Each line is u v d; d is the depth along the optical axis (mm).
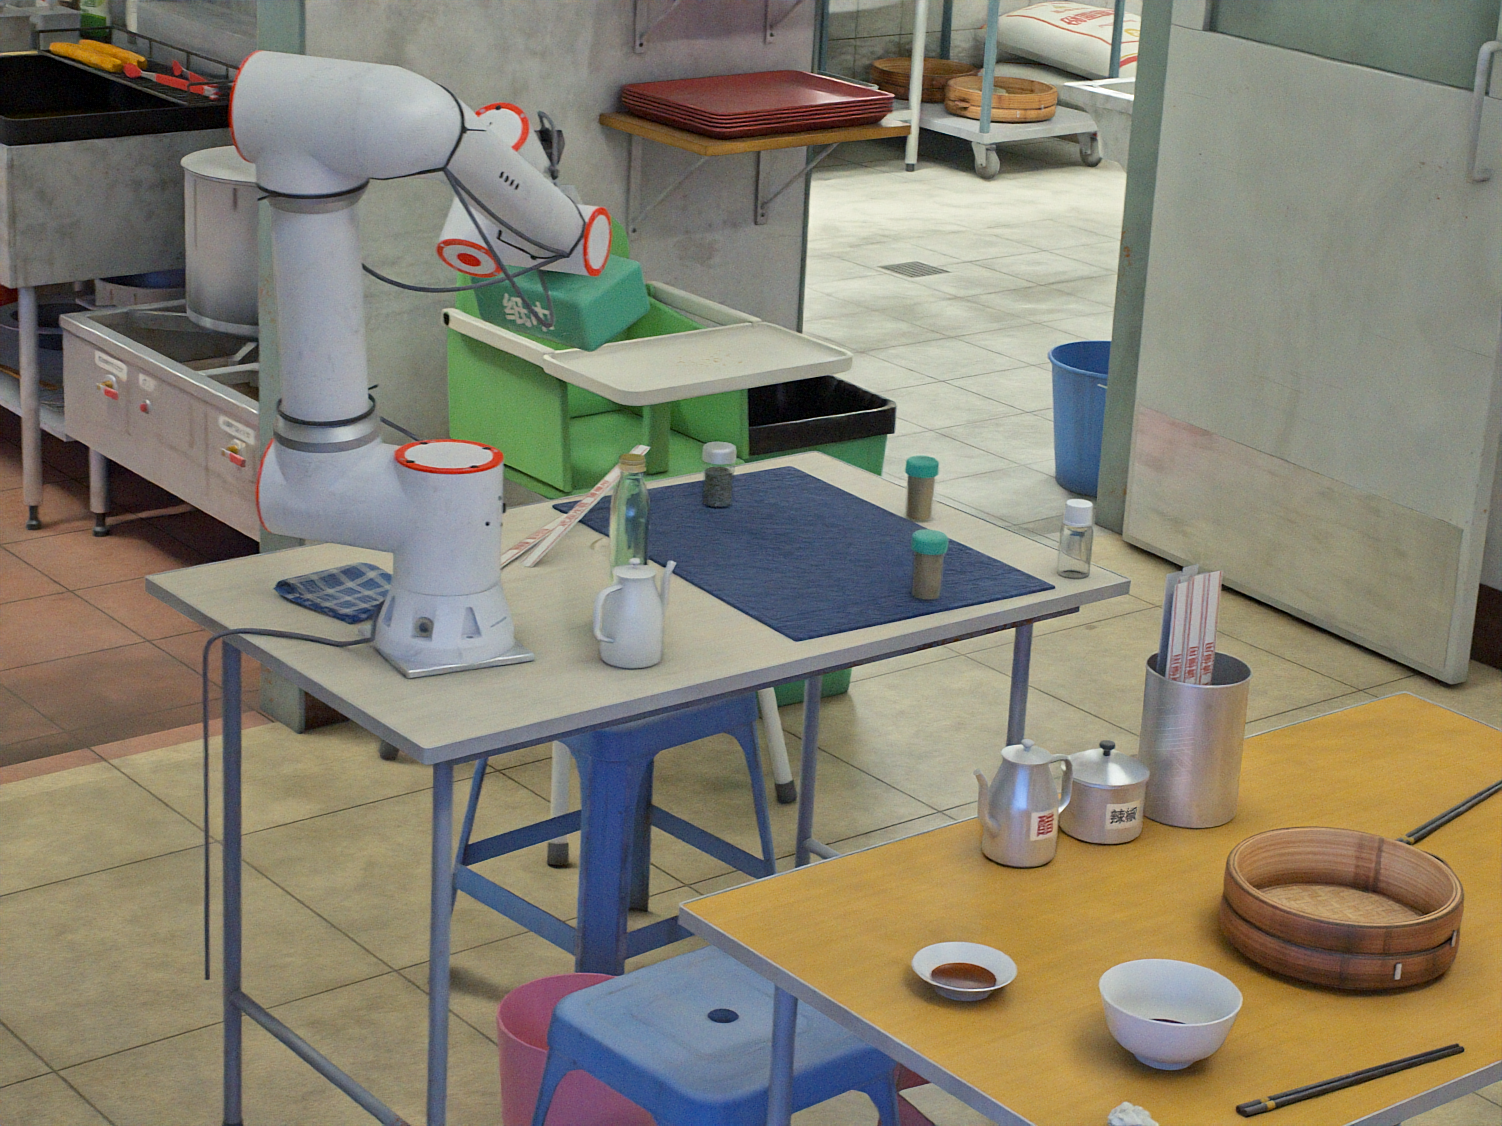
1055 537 6006
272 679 4883
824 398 5146
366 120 2974
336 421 3150
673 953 4163
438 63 4654
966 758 4885
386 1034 3902
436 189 4717
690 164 5023
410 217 4701
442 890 3126
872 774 4802
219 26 5976
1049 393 7034
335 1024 3922
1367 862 2726
